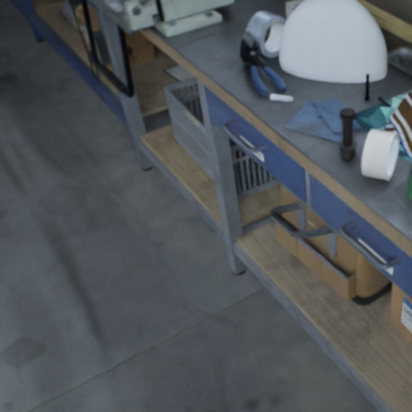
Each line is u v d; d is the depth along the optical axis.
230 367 1.940
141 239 2.370
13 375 1.918
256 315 2.094
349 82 1.541
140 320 2.078
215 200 2.261
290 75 1.573
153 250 2.326
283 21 1.613
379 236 1.267
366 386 1.702
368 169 1.211
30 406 1.838
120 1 1.730
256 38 1.581
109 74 2.033
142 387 1.886
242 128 1.604
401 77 1.566
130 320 2.078
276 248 2.076
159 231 2.404
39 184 2.620
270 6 1.889
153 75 2.949
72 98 3.138
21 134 2.898
